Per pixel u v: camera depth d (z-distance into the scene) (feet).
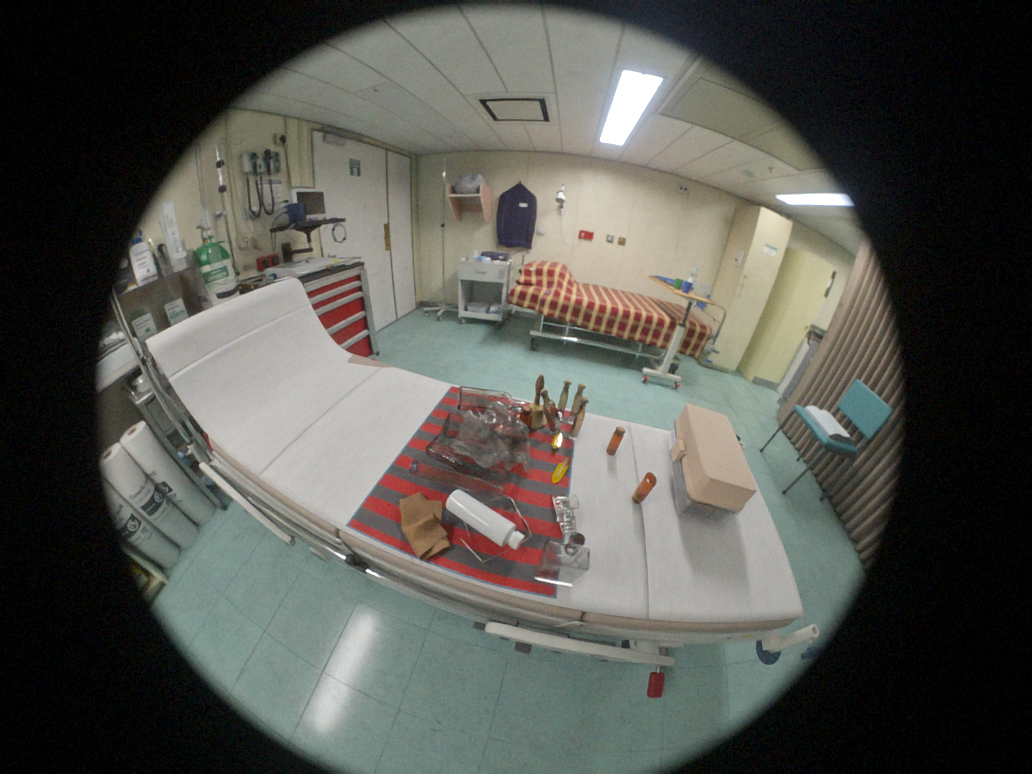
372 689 1.828
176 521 2.264
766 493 4.119
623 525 1.752
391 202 7.748
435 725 1.629
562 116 4.320
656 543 1.623
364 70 2.288
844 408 3.487
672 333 6.782
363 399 2.628
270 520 1.886
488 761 1.360
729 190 5.993
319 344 3.022
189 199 2.197
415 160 7.997
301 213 3.717
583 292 7.682
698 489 1.613
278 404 2.304
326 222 4.269
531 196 8.133
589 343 7.678
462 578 1.419
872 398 2.742
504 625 1.324
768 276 6.239
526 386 6.772
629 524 1.758
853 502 3.054
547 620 1.426
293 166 3.899
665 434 2.605
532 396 6.427
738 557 1.458
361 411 2.489
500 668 2.188
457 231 9.691
